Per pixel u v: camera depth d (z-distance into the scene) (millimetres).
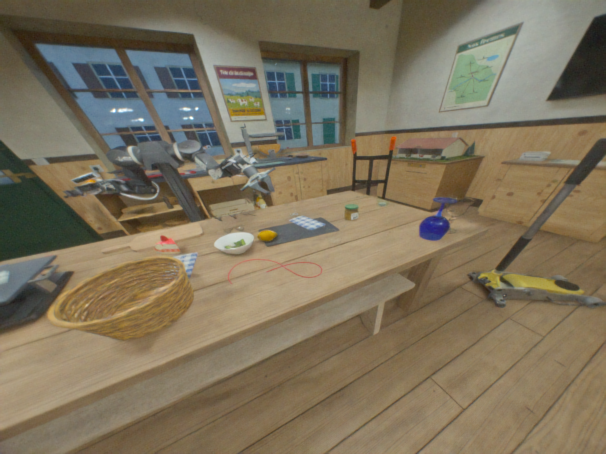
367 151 3361
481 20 1894
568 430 695
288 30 2056
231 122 2290
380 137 3316
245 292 546
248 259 695
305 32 2125
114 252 813
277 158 2629
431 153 2568
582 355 907
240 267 655
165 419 801
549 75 1696
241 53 1999
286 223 961
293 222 950
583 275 1356
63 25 1535
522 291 1138
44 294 557
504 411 751
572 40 1542
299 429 746
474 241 1839
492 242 1803
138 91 2000
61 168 1903
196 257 729
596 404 752
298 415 786
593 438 674
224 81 2051
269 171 777
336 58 2597
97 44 1739
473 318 1117
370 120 3056
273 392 860
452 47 2147
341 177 3431
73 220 2120
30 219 1966
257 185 787
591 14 1438
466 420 736
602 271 1378
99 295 485
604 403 753
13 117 1621
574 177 765
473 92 2139
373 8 2260
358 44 2406
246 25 1904
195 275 632
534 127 1885
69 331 468
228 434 747
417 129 2813
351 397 824
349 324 1138
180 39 1869
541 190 1789
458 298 1253
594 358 893
